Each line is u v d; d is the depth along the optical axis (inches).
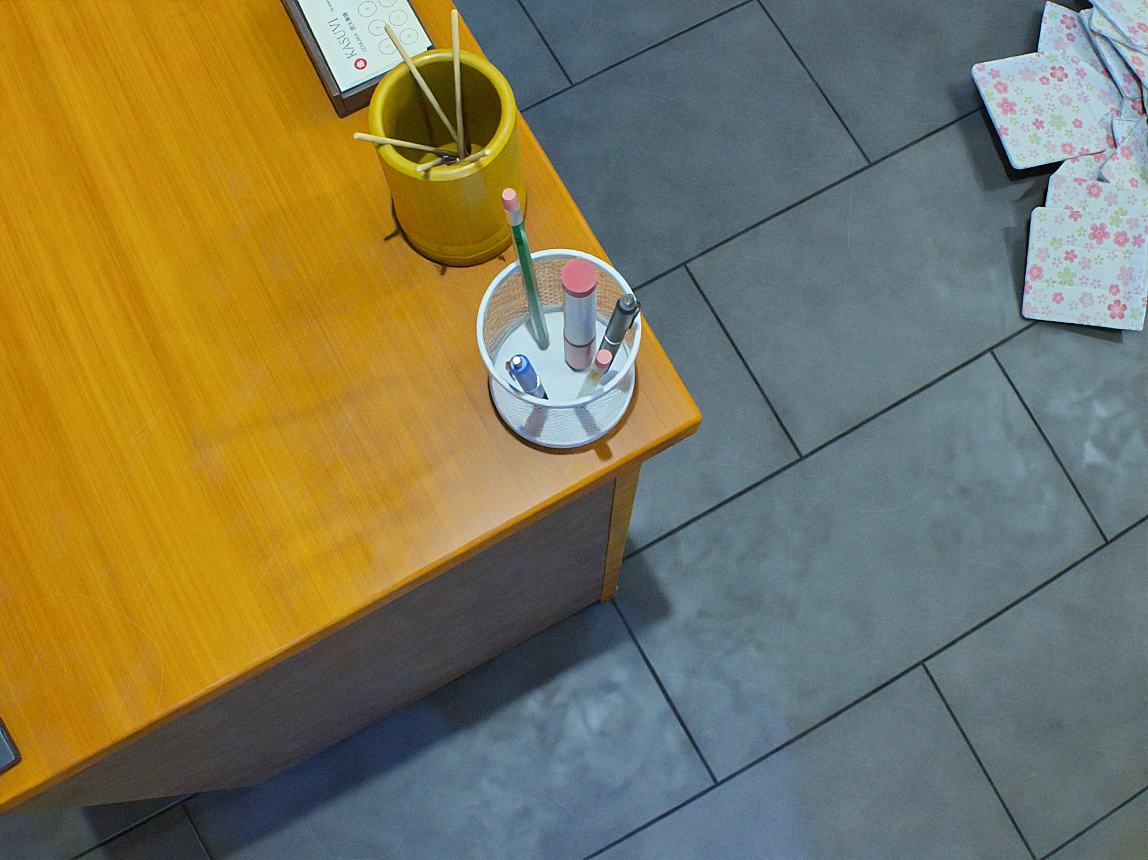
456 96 26.66
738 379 67.24
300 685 37.28
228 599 28.61
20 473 29.20
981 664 64.09
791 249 68.79
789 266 68.59
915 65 71.26
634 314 25.30
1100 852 61.96
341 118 31.11
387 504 29.09
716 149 70.03
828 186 69.59
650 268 68.53
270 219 30.56
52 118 31.18
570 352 28.38
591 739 63.30
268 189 30.73
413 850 62.08
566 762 63.05
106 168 30.87
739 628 64.49
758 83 70.92
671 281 68.38
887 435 66.63
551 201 30.66
